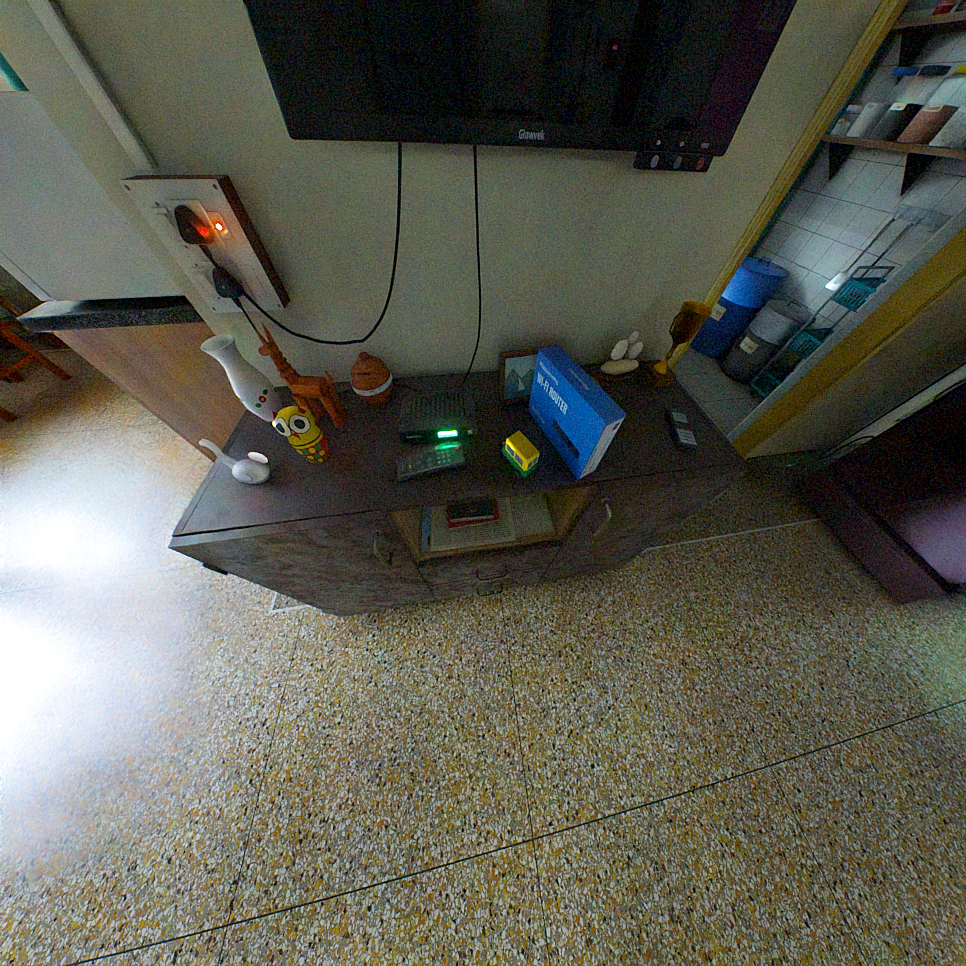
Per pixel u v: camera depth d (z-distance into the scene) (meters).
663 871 0.683
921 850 0.712
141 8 0.284
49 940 0.582
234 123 0.354
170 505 1.225
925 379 1.099
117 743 0.772
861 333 0.922
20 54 0.289
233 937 0.601
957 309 0.827
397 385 0.652
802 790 0.774
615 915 0.642
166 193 0.365
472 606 1.030
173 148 0.360
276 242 0.454
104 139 0.344
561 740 0.821
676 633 1.002
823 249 1.615
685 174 0.475
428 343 0.637
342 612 0.883
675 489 0.559
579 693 0.889
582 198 0.478
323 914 0.625
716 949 0.618
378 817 0.717
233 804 0.717
